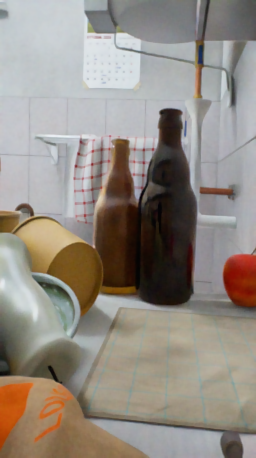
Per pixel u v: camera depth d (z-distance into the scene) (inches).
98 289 16.43
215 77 71.42
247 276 17.76
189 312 17.41
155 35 52.68
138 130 73.84
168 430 8.91
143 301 18.69
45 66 75.02
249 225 36.61
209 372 11.71
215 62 71.22
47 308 10.25
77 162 63.94
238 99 47.83
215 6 30.13
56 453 2.90
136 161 62.55
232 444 7.89
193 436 8.74
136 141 62.61
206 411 9.65
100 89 74.08
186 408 9.74
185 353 12.97
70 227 76.82
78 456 2.90
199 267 74.36
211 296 20.30
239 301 18.22
